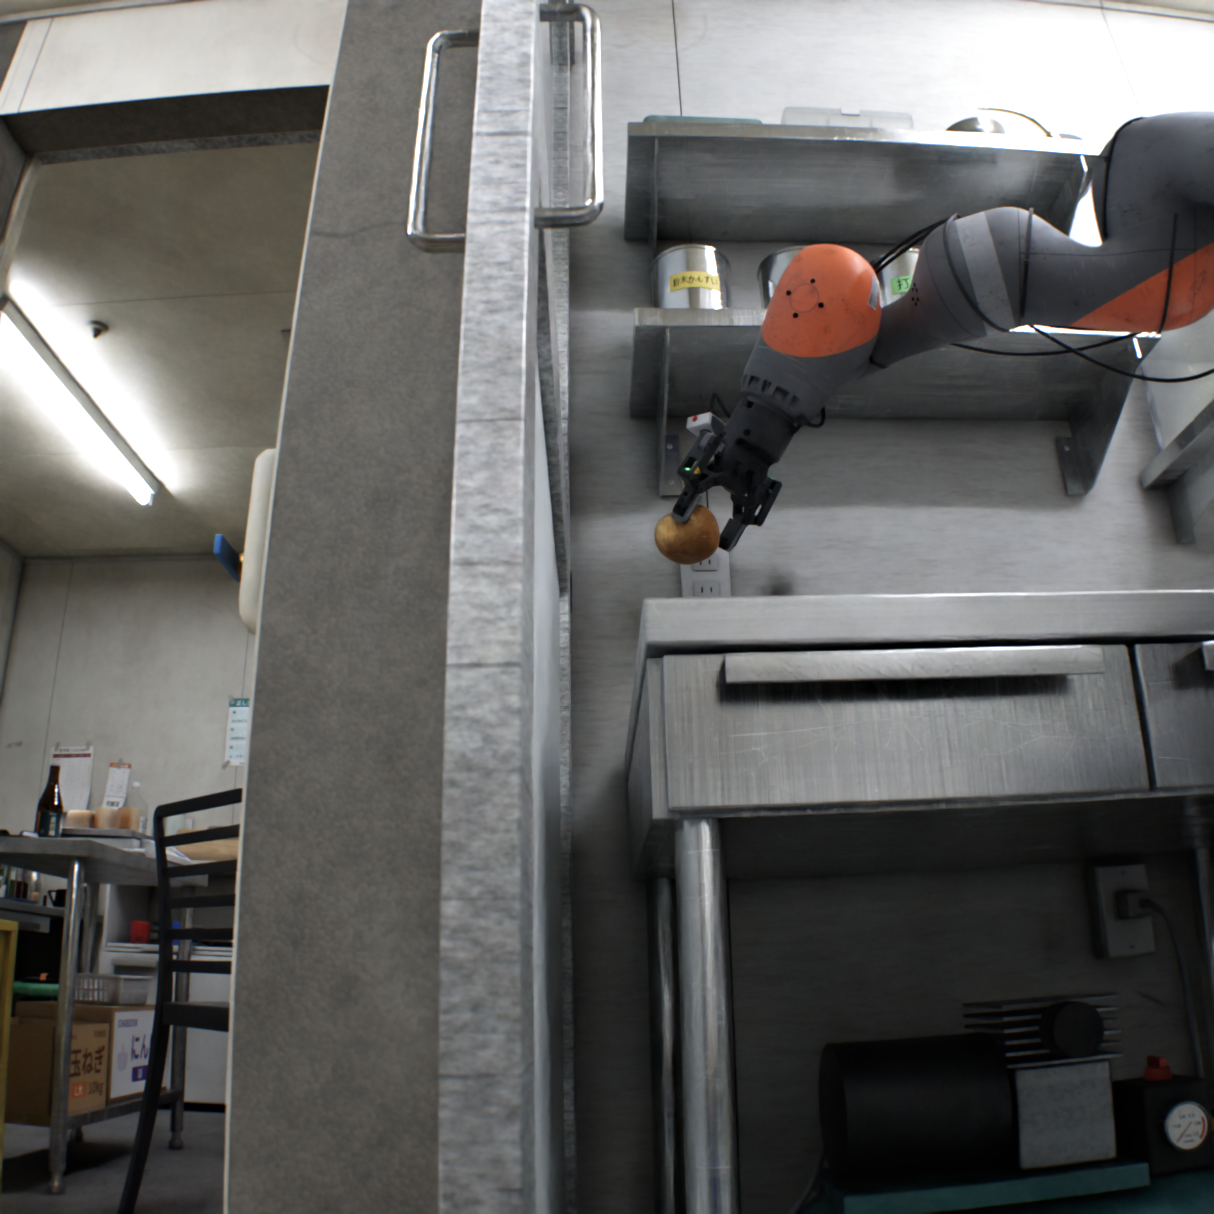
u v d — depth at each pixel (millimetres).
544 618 924
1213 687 810
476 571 455
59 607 4549
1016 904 1329
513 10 580
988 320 1095
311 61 1835
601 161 591
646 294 1651
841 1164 971
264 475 734
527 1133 406
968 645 828
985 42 1890
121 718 4377
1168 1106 967
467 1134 375
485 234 519
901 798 776
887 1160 956
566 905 1222
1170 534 1523
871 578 1488
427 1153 509
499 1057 386
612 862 1343
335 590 616
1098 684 810
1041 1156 954
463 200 720
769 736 792
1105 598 825
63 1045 2113
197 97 1815
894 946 1310
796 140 1469
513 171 535
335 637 606
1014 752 790
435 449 650
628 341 1619
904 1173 985
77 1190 2058
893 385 1485
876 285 1158
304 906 552
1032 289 1058
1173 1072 1250
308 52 1844
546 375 883
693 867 774
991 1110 957
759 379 1180
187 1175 2327
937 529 1517
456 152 736
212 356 3160
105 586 4589
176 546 4552
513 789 423
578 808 1367
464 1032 389
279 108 1860
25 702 4389
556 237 1409
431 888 557
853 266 1139
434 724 589
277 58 1838
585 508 1517
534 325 576
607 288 1654
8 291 2771
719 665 811
